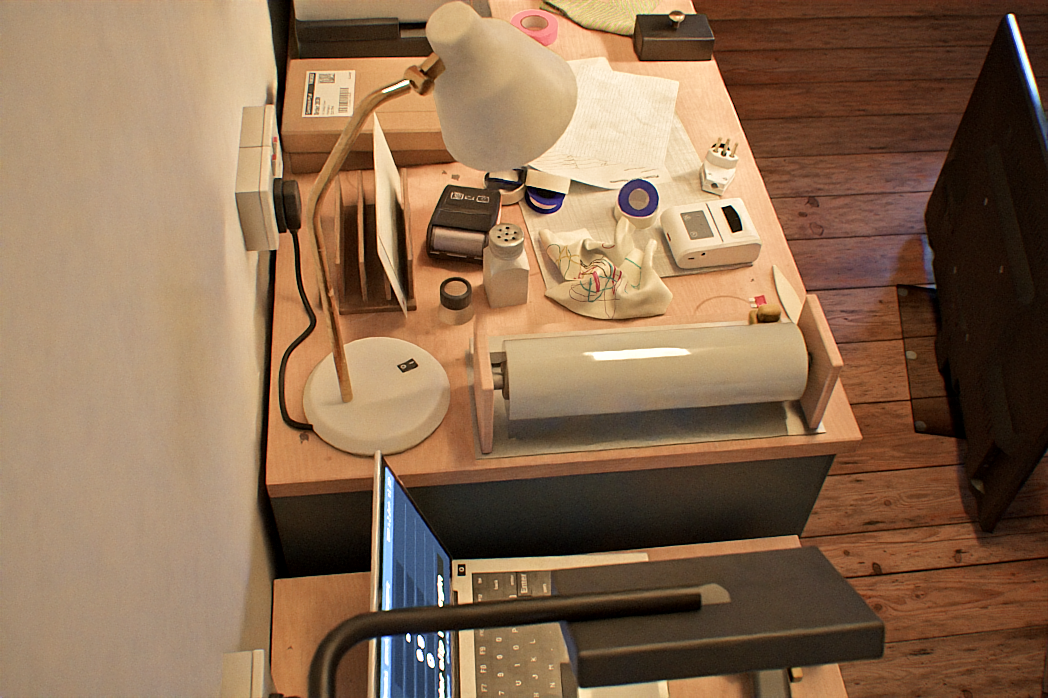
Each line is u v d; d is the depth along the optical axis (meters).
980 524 2.099
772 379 1.121
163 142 0.787
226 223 1.050
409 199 1.400
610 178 1.435
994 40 2.346
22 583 0.455
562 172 1.428
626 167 1.452
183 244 0.839
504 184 1.419
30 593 0.464
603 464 1.155
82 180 0.580
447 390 1.182
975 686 1.943
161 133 0.782
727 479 1.206
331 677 0.596
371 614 0.620
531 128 0.963
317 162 1.412
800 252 2.671
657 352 1.109
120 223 0.654
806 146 2.948
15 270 0.471
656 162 1.461
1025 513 2.193
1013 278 2.028
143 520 0.665
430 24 0.909
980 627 2.021
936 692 1.933
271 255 1.388
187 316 0.838
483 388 1.061
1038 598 2.065
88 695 0.533
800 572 0.681
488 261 1.241
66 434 0.528
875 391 2.390
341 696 1.109
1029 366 1.957
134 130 0.702
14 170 0.476
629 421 1.176
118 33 0.672
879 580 2.080
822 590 0.656
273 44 1.548
